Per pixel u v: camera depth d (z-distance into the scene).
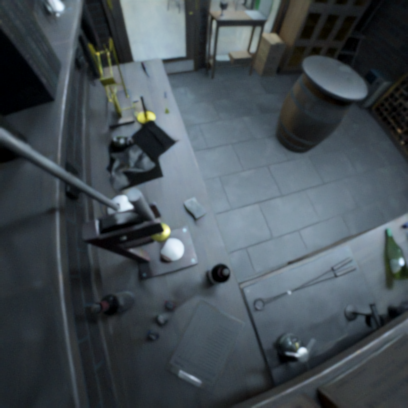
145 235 0.460
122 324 0.771
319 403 0.319
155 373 0.708
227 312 0.818
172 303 0.804
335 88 1.462
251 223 1.930
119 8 1.764
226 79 2.792
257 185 2.100
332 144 2.427
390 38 2.279
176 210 0.984
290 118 1.932
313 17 2.229
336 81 1.509
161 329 0.776
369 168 2.326
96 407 0.517
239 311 0.822
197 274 0.873
